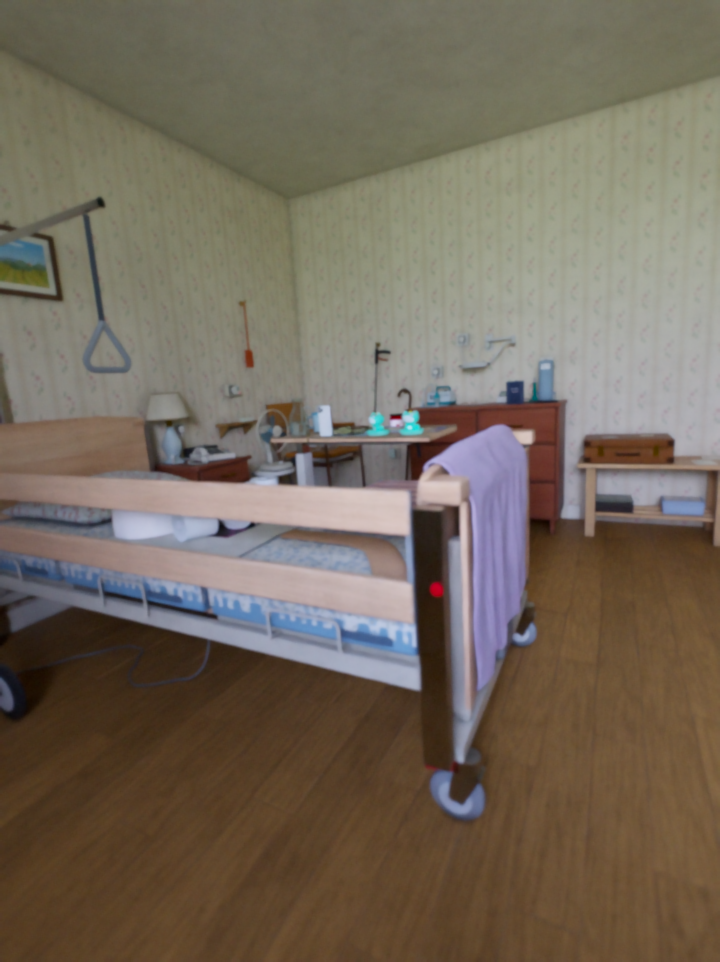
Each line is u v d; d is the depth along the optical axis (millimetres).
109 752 1376
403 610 943
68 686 1716
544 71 2446
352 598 994
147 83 2342
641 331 2952
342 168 3386
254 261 3540
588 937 845
